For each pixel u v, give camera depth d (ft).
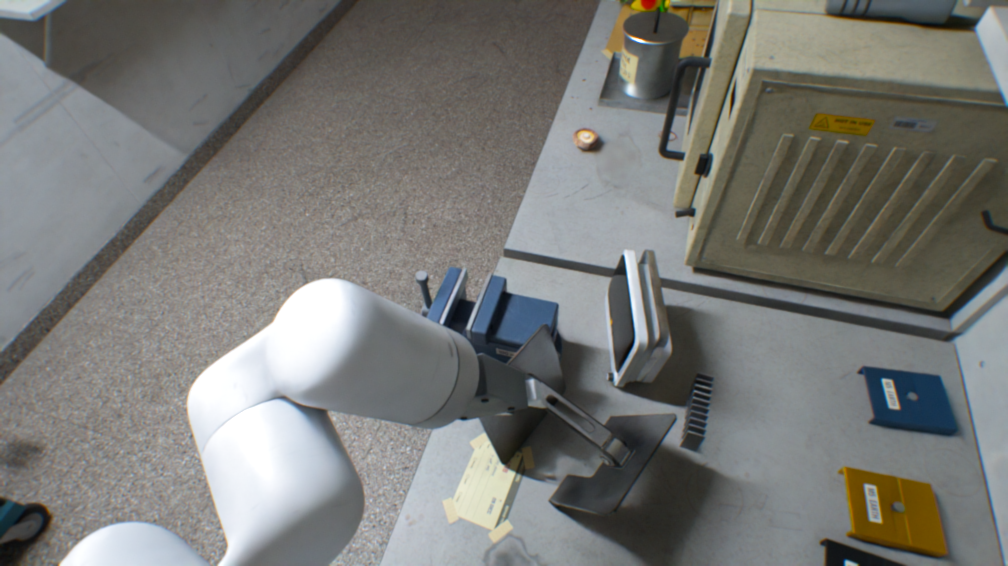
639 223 3.142
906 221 2.259
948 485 2.169
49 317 6.650
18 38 5.777
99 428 5.857
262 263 7.173
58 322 6.771
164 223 7.768
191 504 5.293
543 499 2.237
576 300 2.838
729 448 2.316
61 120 6.364
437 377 1.127
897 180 2.141
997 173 2.003
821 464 2.251
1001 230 2.001
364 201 7.779
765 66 1.960
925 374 2.400
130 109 7.168
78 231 6.830
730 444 2.326
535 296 2.871
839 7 2.083
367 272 6.960
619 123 3.720
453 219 7.443
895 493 2.108
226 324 6.599
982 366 2.325
